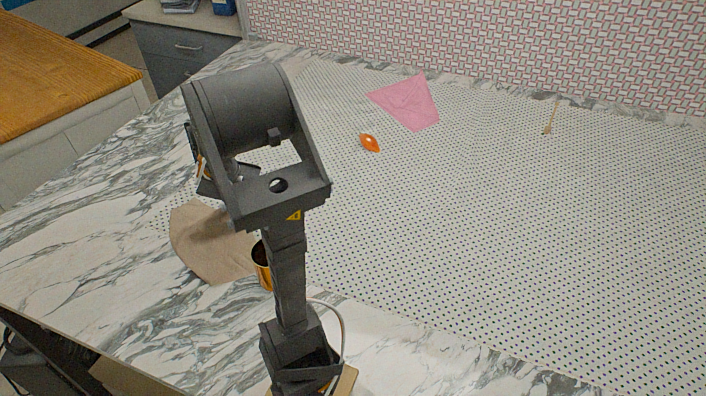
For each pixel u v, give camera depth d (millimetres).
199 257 947
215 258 947
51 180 1149
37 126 1387
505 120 1328
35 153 1431
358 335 813
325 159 1199
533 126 1303
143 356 788
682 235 982
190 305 865
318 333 610
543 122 1318
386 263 934
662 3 1176
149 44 2157
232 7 1977
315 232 1002
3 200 1402
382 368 766
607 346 791
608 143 1237
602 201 1065
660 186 1102
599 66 1342
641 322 825
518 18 1343
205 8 2064
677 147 1219
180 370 768
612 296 868
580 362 770
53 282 910
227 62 1635
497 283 893
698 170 1146
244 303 867
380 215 1039
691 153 1199
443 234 986
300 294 489
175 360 782
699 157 1185
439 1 1402
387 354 785
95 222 1035
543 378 750
